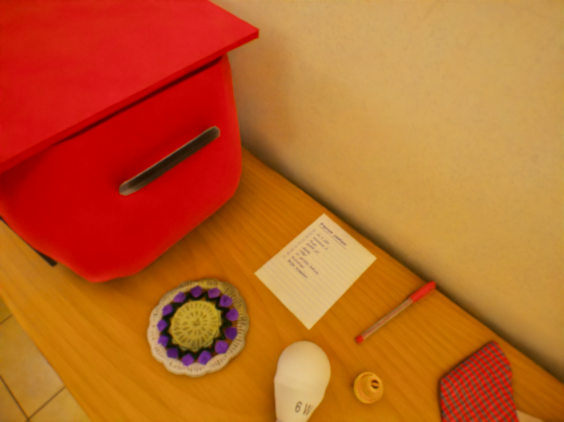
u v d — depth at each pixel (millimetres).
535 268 387
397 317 464
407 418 398
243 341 424
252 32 346
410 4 309
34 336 414
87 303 441
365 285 486
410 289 489
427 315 469
